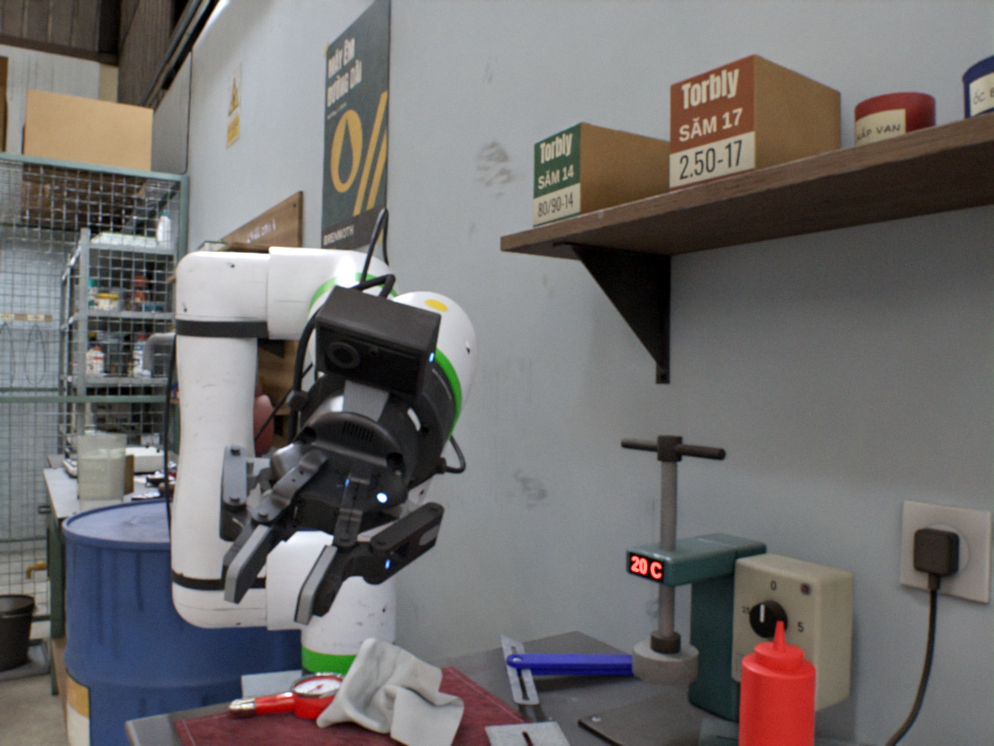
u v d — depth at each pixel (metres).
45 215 4.696
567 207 0.923
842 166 0.591
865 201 0.682
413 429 0.492
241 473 0.420
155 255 3.781
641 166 0.947
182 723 0.794
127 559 1.481
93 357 3.638
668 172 0.969
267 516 0.392
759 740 0.566
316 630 1.060
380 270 1.018
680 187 0.768
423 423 0.509
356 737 0.776
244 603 1.027
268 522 0.389
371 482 0.446
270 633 1.580
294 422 0.520
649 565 0.777
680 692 0.893
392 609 1.102
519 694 0.856
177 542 1.019
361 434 0.461
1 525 4.909
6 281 5.022
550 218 0.954
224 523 0.398
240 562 0.357
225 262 0.992
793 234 0.848
